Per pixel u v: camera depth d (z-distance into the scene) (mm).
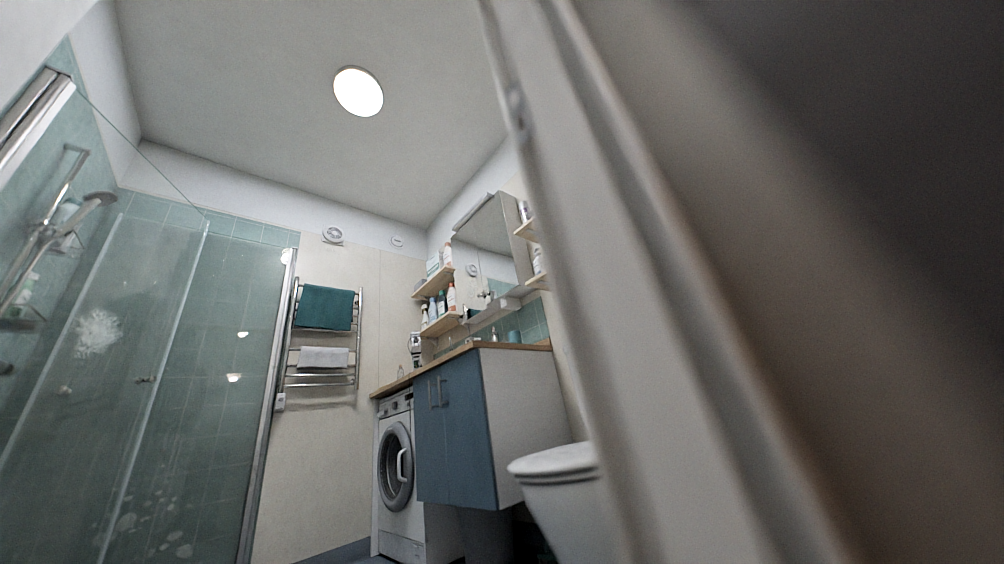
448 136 2131
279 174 2197
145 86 1589
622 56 419
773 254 261
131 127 1671
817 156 57
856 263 224
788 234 255
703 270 239
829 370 225
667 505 200
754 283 267
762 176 276
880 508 198
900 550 190
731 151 298
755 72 66
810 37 57
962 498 177
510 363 1328
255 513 1447
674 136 344
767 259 263
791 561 185
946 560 178
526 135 394
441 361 1390
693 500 190
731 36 71
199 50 1490
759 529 167
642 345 229
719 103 314
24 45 699
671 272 266
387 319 2364
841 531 173
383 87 1774
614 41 434
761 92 65
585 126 310
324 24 1474
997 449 172
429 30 1561
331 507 1672
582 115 317
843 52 53
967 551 174
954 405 184
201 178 1940
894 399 201
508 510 1363
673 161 340
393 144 2121
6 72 670
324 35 1513
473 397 1195
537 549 1412
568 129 328
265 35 1477
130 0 1302
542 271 1517
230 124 1829
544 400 1368
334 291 2086
